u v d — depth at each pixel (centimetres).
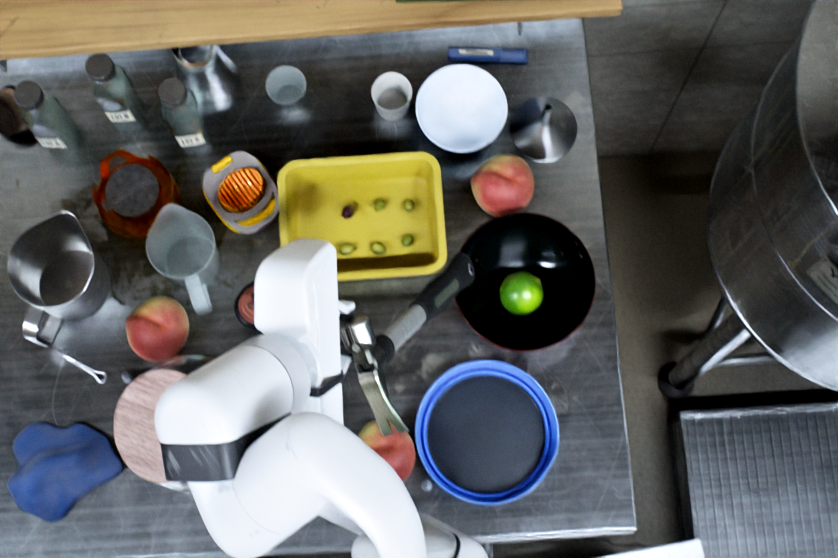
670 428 277.7
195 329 202.6
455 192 205.4
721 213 204.1
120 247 206.2
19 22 165.8
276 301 132.2
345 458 117.9
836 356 191.5
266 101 210.4
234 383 122.4
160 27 164.6
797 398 279.8
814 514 264.1
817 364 199.6
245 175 206.0
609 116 267.8
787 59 175.5
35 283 203.6
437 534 164.8
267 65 211.8
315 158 207.8
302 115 209.6
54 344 203.2
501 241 199.2
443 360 199.5
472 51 208.6
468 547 163.6
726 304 260.4
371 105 209.4
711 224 211.2
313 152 208.1
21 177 209.6
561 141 204.3
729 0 217.0
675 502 276.3
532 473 194.1
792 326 193.4
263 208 204.9
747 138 190.1
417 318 152.2
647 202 291.2
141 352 196.4
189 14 164.8
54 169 209.7
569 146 205.1
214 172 206.7
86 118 211.3
